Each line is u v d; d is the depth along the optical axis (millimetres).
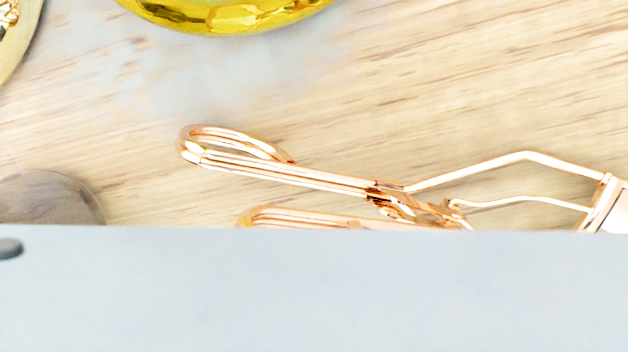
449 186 185
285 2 156
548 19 159
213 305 79
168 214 209
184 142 173
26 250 101
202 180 200
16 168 211
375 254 88
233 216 204
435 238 91
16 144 207
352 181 176
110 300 83
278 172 175
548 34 161
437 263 84
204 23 164
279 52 175
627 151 171
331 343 69
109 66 187
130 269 91
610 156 172
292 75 178
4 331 78
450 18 163
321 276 84
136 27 180
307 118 184
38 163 209
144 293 84
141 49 183
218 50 178
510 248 86
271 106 184
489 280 79
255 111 186
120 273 90
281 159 180
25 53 190
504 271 81
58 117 199
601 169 175
